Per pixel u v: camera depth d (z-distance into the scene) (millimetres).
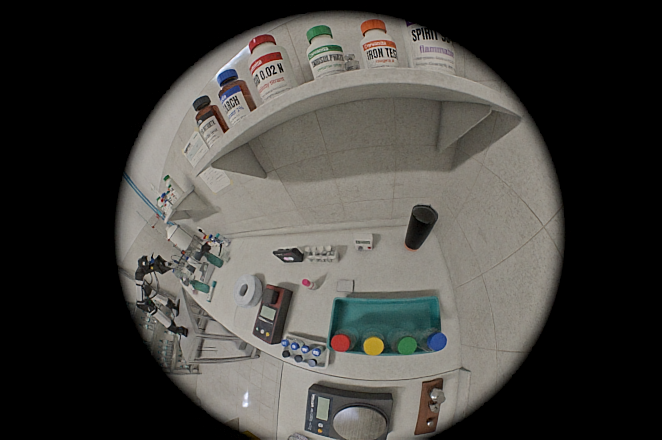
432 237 467
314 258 494
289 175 402
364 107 217
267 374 716
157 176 282
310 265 525
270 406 437
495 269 153
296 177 408
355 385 210
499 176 124
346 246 546
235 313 425
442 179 338
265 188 450
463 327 218
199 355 764
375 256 484
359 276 449
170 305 419
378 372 227
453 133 170
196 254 763
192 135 203
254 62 62
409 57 65
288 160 354
